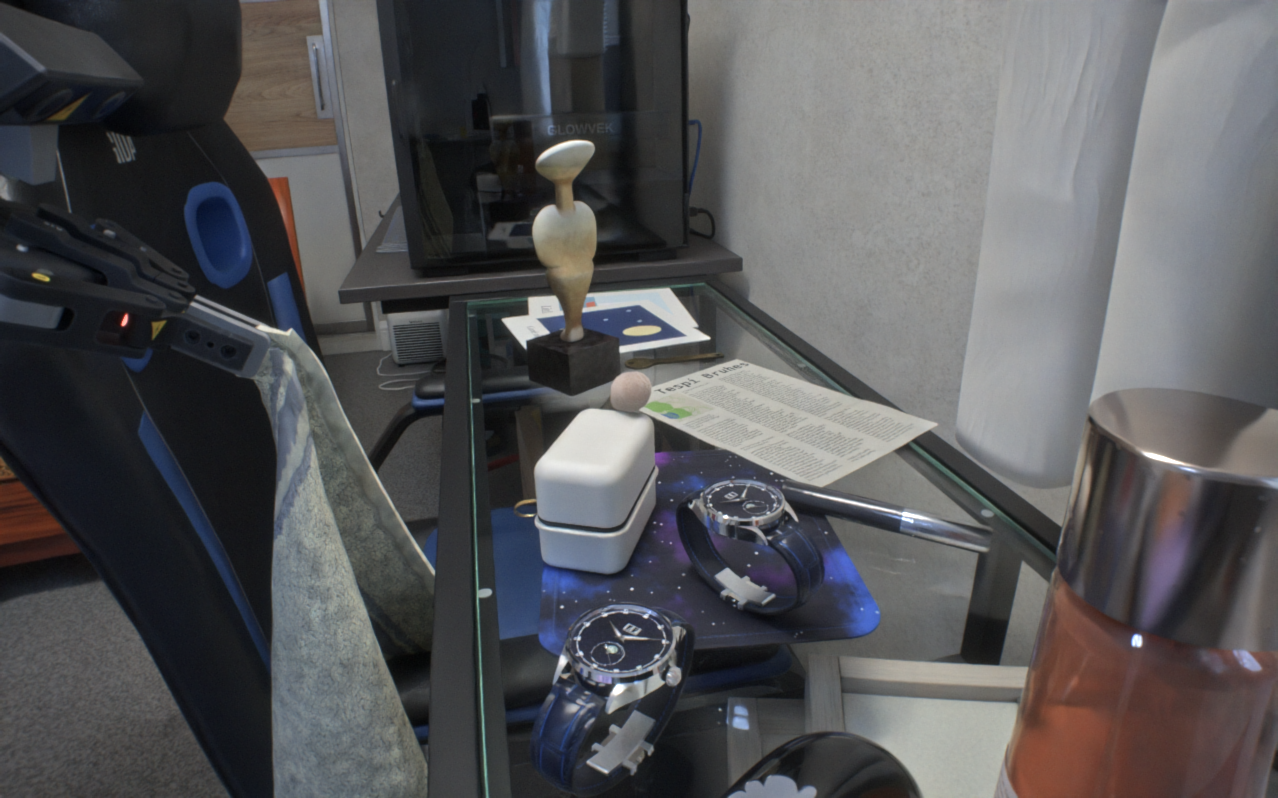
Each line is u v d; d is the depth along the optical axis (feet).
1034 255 1.110
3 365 1.168
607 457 1.301
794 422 1.916
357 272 3.790
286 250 2.735
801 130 3.162
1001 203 1.166
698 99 4.487
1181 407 0.553
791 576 1.314
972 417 1.298
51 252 0.946
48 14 1.404
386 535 1.412
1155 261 0.821
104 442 1.277
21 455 1.262
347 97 9.148
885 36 2.447
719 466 1.701
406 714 1.468
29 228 0.925
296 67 8.970
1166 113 0.784
